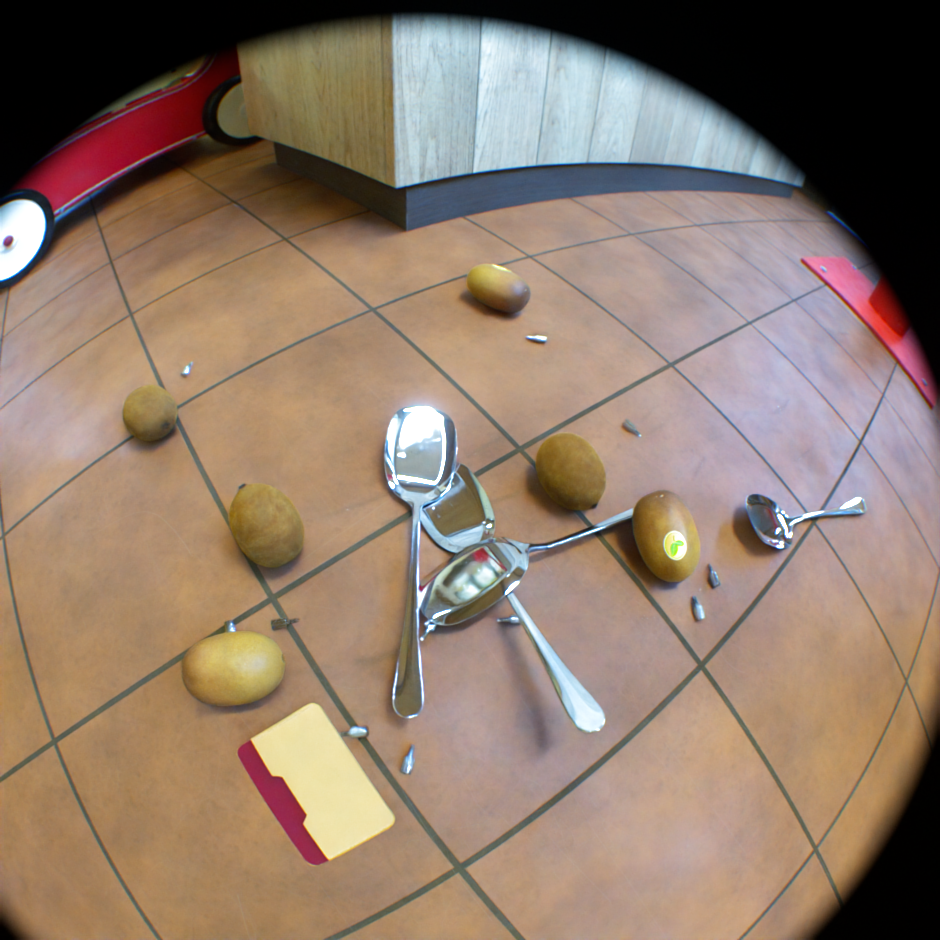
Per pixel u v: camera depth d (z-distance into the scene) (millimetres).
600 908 279
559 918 278
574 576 386
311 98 463
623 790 318
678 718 338
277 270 558
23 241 590
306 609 375
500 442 437
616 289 547
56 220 798
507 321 507
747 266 630
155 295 554
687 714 339
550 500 413
